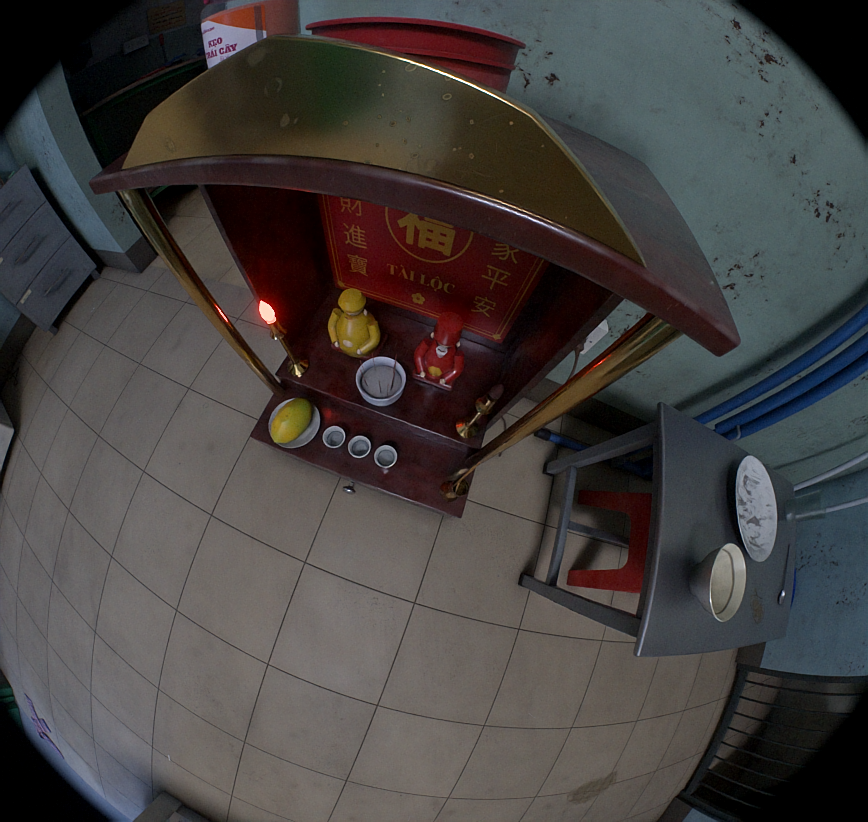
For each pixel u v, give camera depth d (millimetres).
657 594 274
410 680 535
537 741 483
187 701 395
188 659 450
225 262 918
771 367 370
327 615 570
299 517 645
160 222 194
